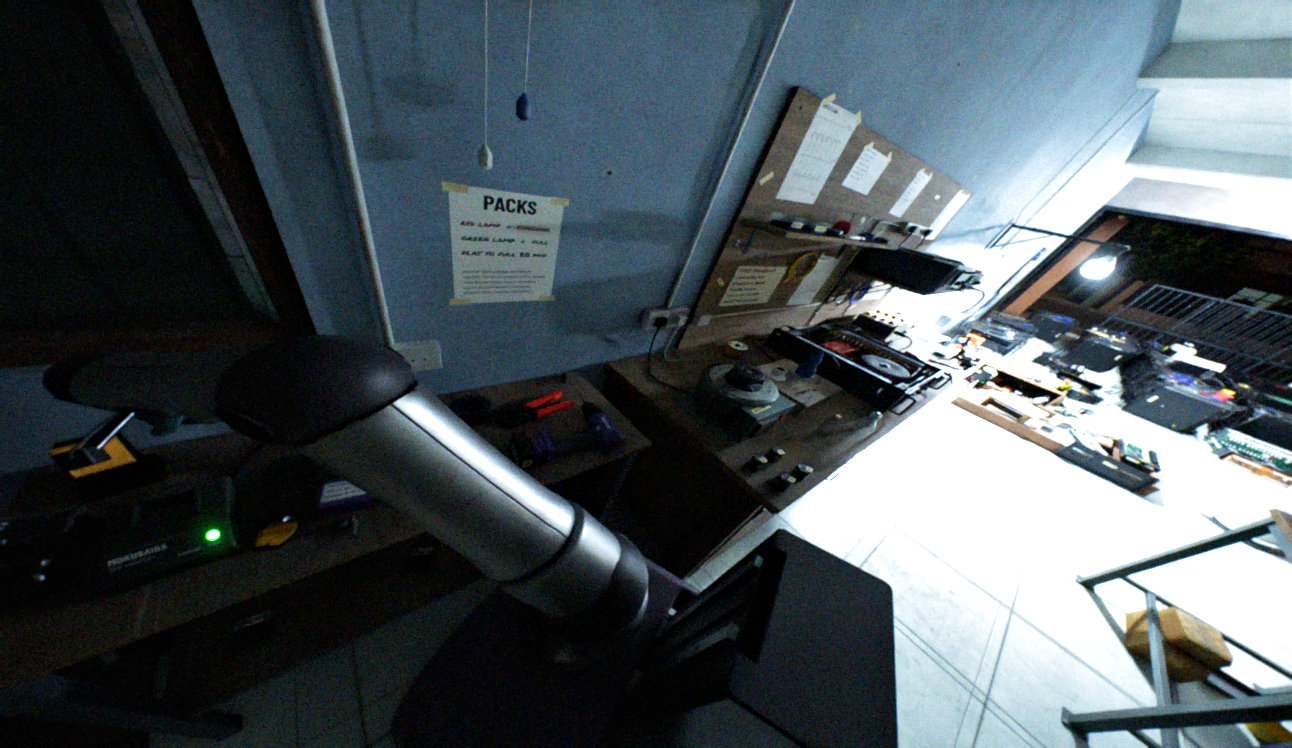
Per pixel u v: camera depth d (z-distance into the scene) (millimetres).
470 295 812
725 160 925
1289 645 1657
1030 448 2826
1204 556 2098
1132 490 2572
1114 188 4885
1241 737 1260
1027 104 1684
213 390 228
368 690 920
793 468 955
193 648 741
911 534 1773
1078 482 2528
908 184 1550
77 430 596
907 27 969
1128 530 2165
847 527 1728
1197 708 978
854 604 261
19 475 595
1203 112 2888
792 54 837
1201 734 1242
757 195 1078
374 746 842
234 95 452
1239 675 1470
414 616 1074
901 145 1345
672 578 493
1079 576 1756
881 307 2695
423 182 620
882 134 1235
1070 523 2108
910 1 916
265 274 606
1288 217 4390
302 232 578
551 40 583
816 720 198
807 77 904
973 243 2868
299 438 222
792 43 818
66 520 492
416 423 254
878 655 234
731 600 283
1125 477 2586
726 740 235
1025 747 1104
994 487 2266
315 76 476
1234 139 3232
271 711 856
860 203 1440
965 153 1683
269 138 491
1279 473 3192
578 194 788
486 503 280
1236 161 3503
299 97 481
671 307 1244
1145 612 1557
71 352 545
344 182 565
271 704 866
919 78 1139
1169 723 1015
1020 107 1666
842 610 255
